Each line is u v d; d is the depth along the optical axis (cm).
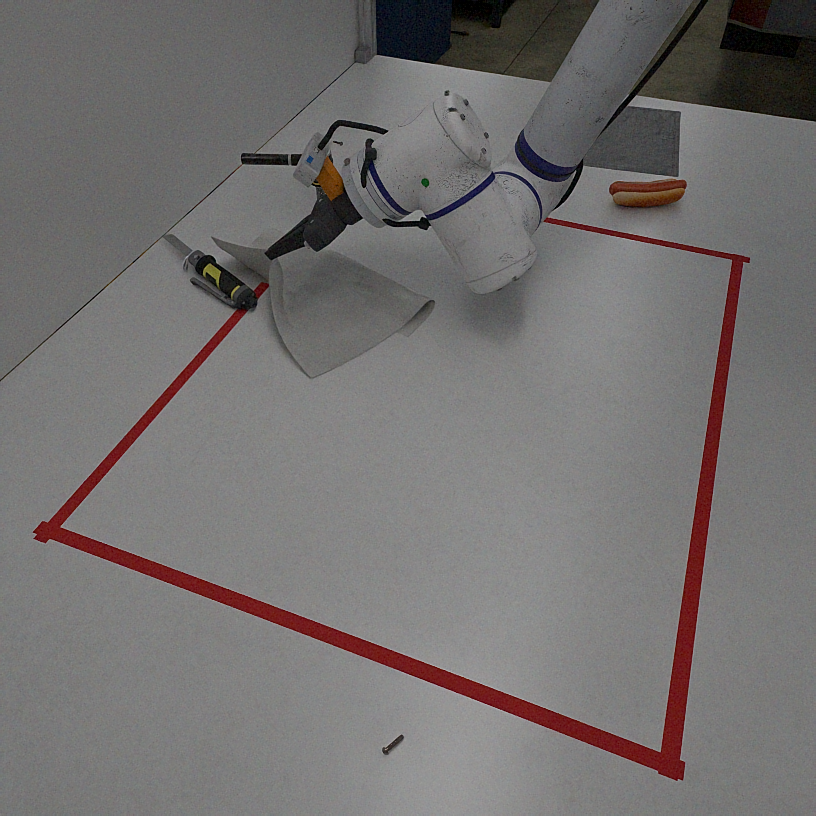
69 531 82.4
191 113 121.7
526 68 356.4
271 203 130.1
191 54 117.9
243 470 88.5
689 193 132.5
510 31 389.0
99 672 71.4
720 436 92.4
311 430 93.0
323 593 77.1
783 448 91.1
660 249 120.5
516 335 105.7
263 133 143.8
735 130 149.0
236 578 78.4
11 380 99.1
